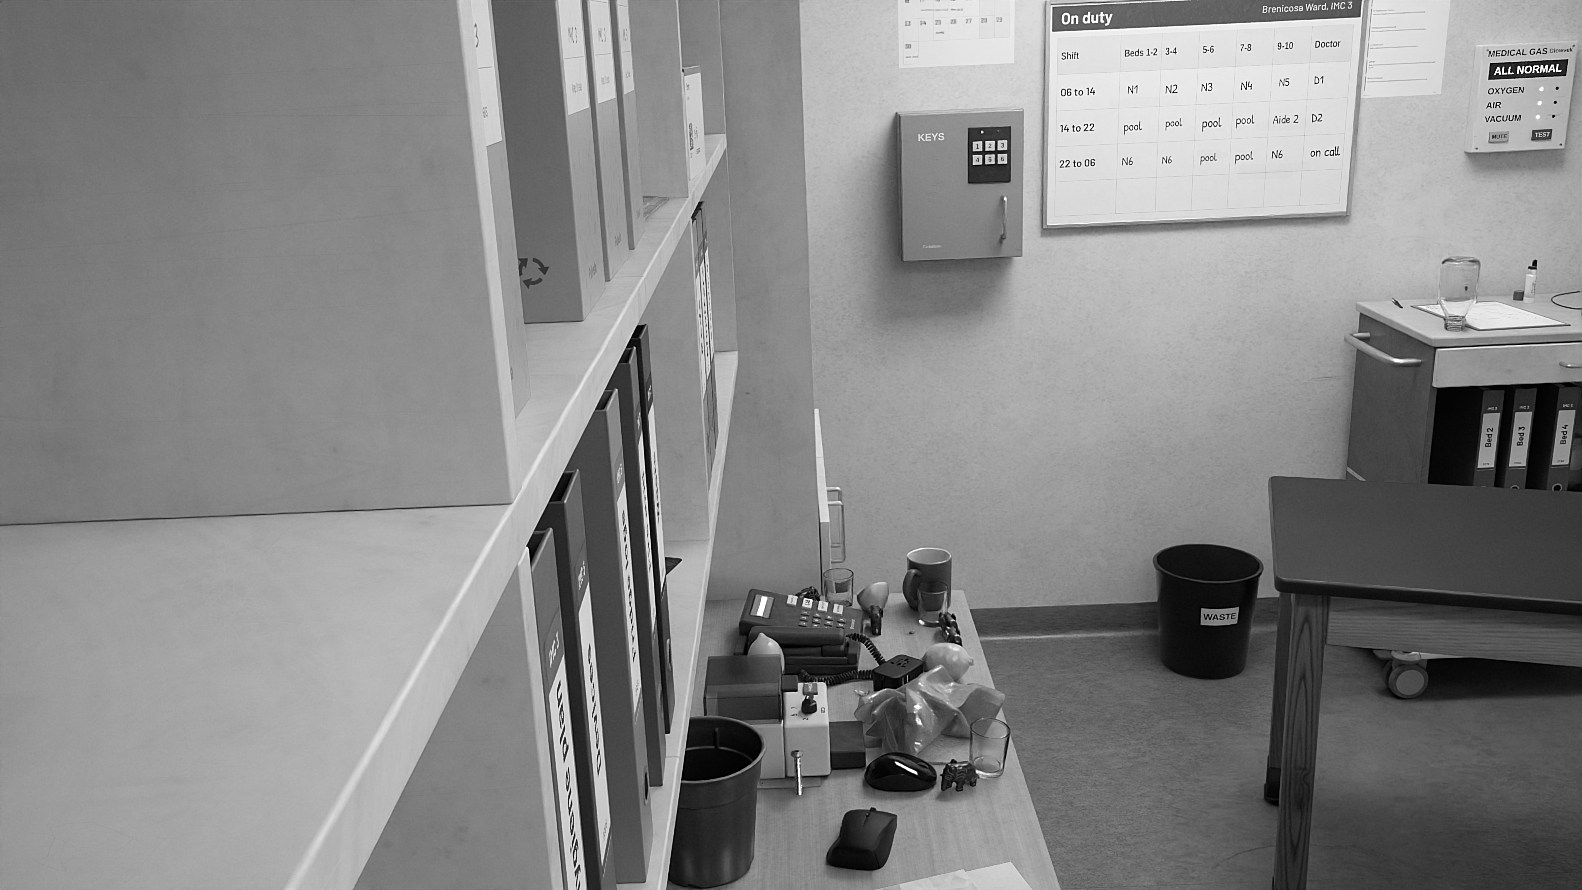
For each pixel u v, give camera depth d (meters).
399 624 0.379
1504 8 3.536
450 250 0.447
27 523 0.474
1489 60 3.529
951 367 3.799
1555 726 3.436
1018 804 1.808
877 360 3.792
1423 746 3.366
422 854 0.514
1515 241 3.711
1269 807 3.132
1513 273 3.737
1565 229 3.703
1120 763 3.340
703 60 2.206
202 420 0.464
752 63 2.268
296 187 0.441
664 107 1.337
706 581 1.386
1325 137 3.614
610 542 0.808
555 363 0.680
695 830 1.624
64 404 0.462
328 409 0.463
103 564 0.434
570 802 0.613
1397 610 2.462
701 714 2.083
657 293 1.391
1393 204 3.679
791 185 2.327
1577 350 3.274
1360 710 3.549
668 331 1.402
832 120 3.601
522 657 0.490
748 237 2.352
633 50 1.321
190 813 0.289
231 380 0.460
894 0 3.515
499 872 0.516
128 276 0.449
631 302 0.842
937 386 3.815
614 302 0.833
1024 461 3.882
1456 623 2.438
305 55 0.429
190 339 0.455
